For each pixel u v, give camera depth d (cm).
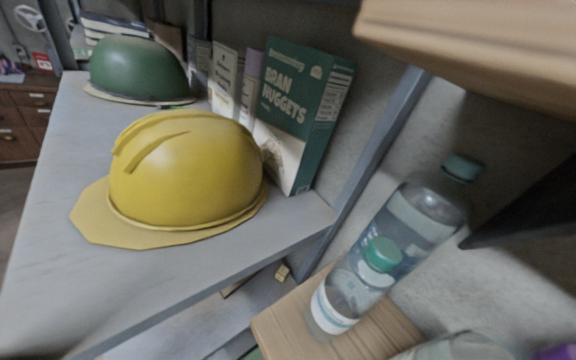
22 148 196.7
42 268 21.1
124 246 24.8
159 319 21.7
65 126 41.0
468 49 6.0
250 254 28.9
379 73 31.8
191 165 25.0
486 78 7.9
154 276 23.4
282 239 32.6
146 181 24.1
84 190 29.7
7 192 183.7
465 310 28.8
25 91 177.2
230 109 56.1
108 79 53.0
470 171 19.7
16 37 191.2
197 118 28.2
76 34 94.7
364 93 34.4
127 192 24.8
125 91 55.0
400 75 29.5
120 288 21.6
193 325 46.1
